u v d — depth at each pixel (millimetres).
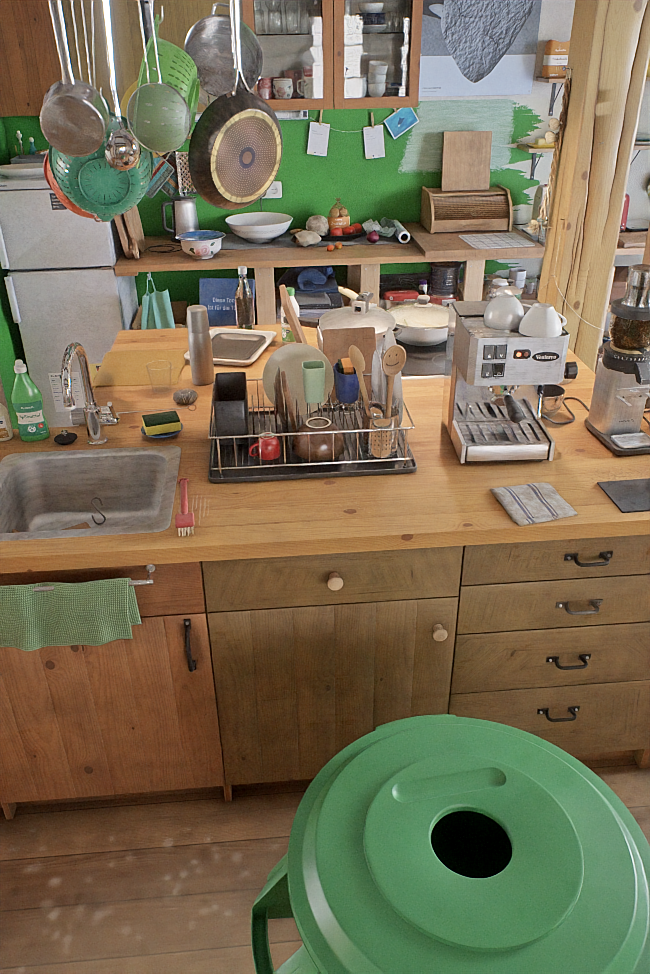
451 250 3649
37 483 2075
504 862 1595
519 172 4142
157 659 1868
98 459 2062
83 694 1904
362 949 1090
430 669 1962
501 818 1260
